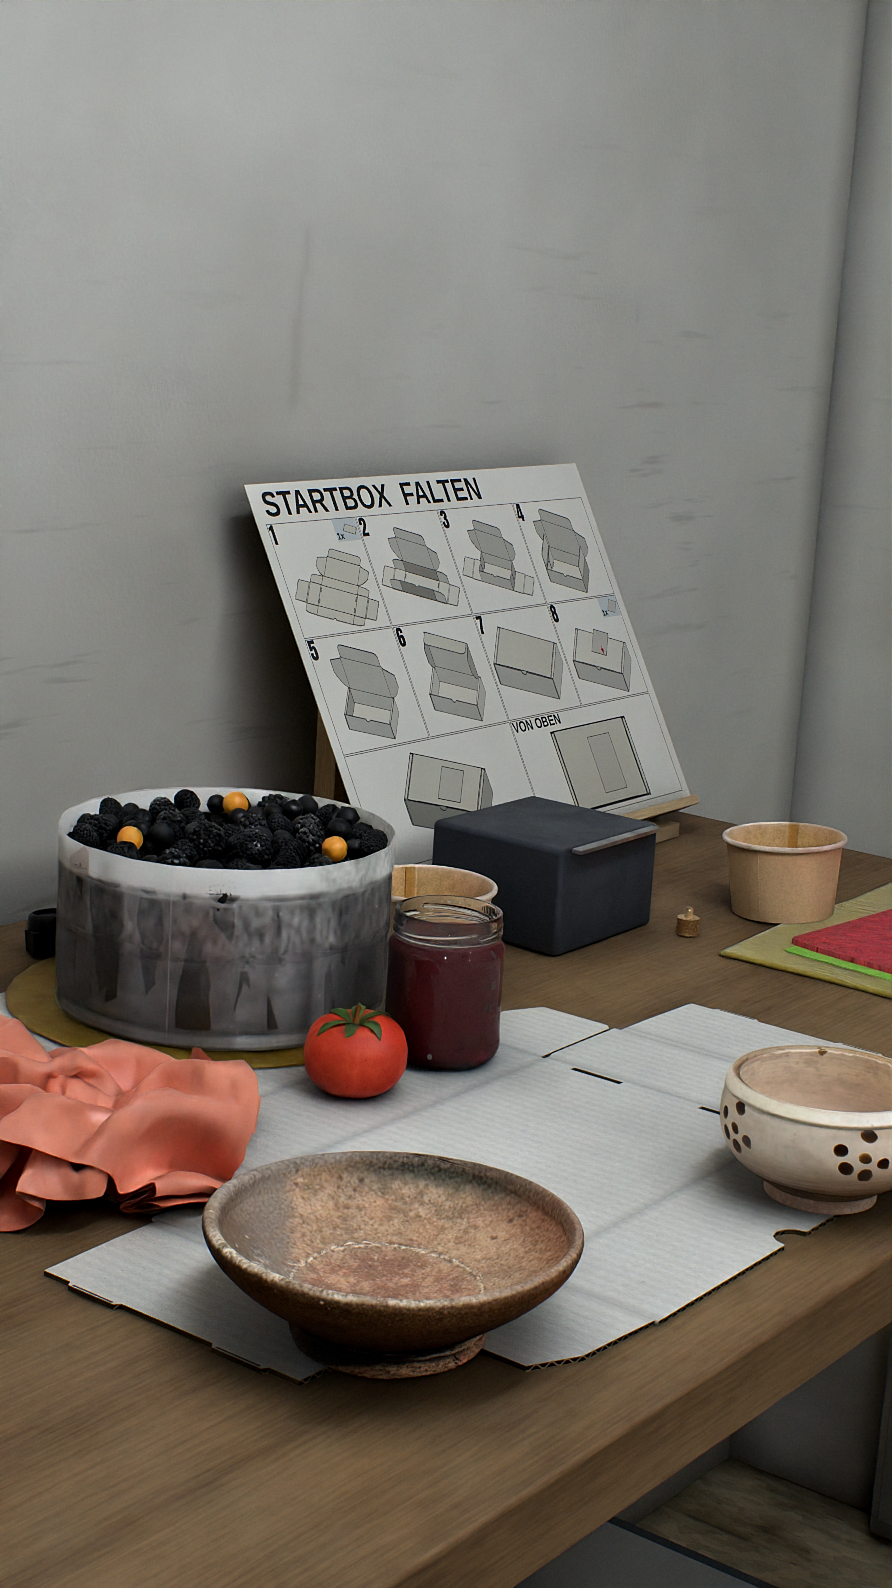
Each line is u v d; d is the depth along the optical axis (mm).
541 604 1916
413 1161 1091
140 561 1649
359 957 1396
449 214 1853
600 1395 991
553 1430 959
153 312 1615
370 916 1399
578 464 2061
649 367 2123
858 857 1916
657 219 2089
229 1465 916
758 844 1765
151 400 1629
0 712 1570
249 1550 858
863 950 1632
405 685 1754
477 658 1830
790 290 2298
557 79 1933
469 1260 1049
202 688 1725
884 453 2376
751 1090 1175
